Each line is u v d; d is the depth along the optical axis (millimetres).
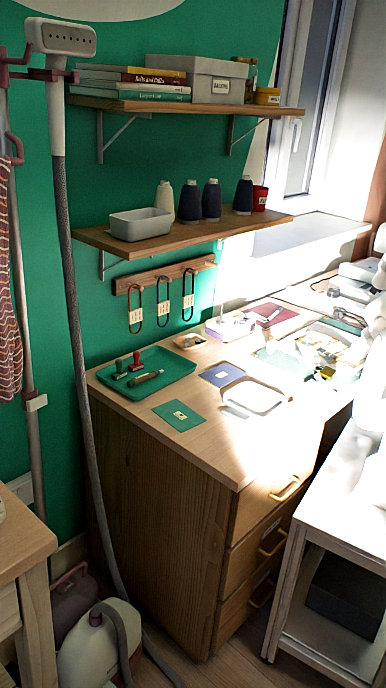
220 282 1778
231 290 1848
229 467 1101
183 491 1224
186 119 1376
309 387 1406
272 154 2165
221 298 1819
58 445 1472
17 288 980
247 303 1965
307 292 2058
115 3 1098
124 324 1491
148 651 1451
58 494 1551
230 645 1520
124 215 1214
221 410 1291
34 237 1161
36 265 1193
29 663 861
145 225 1175
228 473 1083
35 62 1016
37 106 1053
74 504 1627
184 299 1576
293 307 1941
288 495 1255
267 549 1403
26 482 1382
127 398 1306
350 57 2289
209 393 1357
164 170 1385
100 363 1477
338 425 2277
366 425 1164
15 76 830
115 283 1382
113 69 989
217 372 1449
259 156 1678
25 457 1392
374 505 1260
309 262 2227
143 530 1415
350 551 1158
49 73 820
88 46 830
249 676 1445
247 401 1335
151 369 1438
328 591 1424
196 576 1301
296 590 1534
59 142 890
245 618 1488
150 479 1309
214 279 1744
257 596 1496
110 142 1163
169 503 1283
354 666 1343
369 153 2361
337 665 1348
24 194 1104
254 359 1546
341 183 2497
